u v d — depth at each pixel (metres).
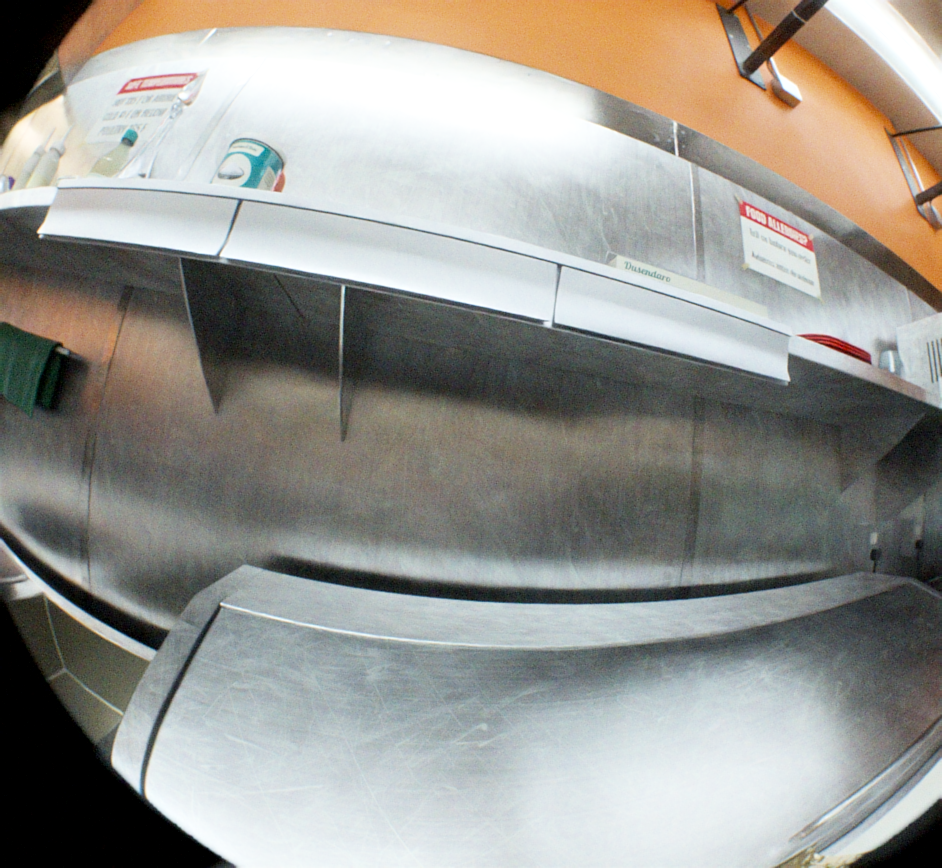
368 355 0.583
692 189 0.864
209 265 0.394
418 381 0.599
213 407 0.482
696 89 0.993
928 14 0.884
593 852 0.147
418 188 0.663
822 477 0.815
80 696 0.175
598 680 0.341
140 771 0.067
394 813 0.157
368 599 0.435
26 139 0.325
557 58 0.849
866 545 0.773
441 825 0.157
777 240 0.927
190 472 0.463
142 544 0.408
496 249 0.357
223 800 0.102
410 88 0.704
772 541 0.735
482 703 0.288
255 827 0.094
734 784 0.207
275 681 0.238
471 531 0.575
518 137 0.751
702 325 0.414
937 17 0.859
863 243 1.107
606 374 0.665
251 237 0.296
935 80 1.232
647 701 0.316
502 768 0.221
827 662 0.372
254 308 0.533
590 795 0.203
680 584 0.653
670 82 0.961
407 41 0.733
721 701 0.317
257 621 0.296
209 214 0.284
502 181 0.716
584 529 0.627
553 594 0.589
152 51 0.524
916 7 0.895
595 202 0.769
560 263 0.373
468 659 0.341
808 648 0.405
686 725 0.284
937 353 0.838
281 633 0.295
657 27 1.037
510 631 0.414
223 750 0.147
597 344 0.530
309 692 0.242
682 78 0.987
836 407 0.695
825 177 1.120
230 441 0.494
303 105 0.627
